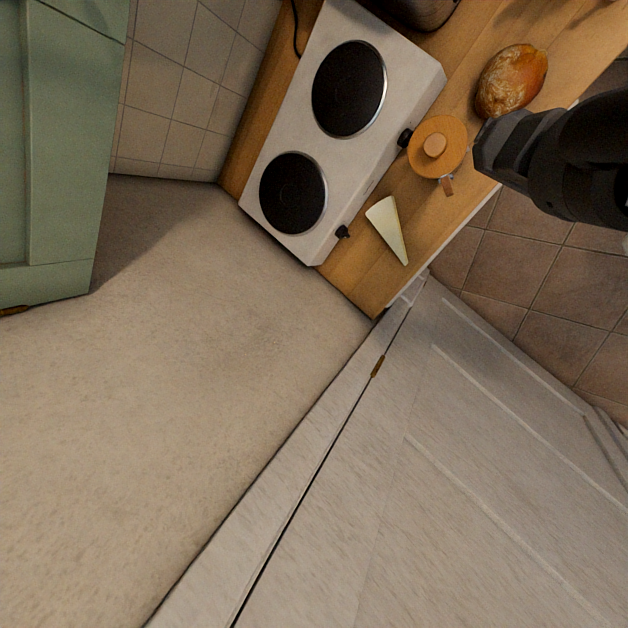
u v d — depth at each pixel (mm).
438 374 821
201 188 806
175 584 252
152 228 570
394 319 849
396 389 634
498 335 1421
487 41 533
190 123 680
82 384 318
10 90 222
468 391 848
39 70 220
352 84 570
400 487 471
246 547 283
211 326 475
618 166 181
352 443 464
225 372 428
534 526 562
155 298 454
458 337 1130
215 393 395
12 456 255
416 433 566
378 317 833
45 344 327
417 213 664
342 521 367
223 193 860
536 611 451
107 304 402
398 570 377
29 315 340
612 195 188
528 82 487
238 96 729
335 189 654
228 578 262
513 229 1331
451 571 417
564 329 1361
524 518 562
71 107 246
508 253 1366
